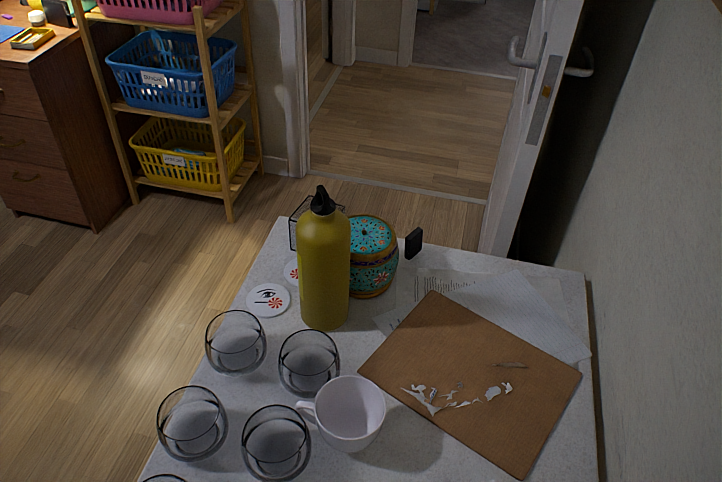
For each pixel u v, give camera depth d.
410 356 0.851
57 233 2.147
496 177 1.896
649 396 0.657
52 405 1.604
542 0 1.352
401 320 0.908
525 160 1.121
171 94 1.899
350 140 2.693
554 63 0.972
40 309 1.866
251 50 2.065
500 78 3.238
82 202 2.024
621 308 0.819
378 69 3.267
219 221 2.228
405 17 3.093
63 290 1.933
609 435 0.763
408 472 0.722
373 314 0.917
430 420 0.773
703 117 0.651
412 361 0.845
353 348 0.866
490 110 2.955
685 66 0.736
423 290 0.959
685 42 0.750
